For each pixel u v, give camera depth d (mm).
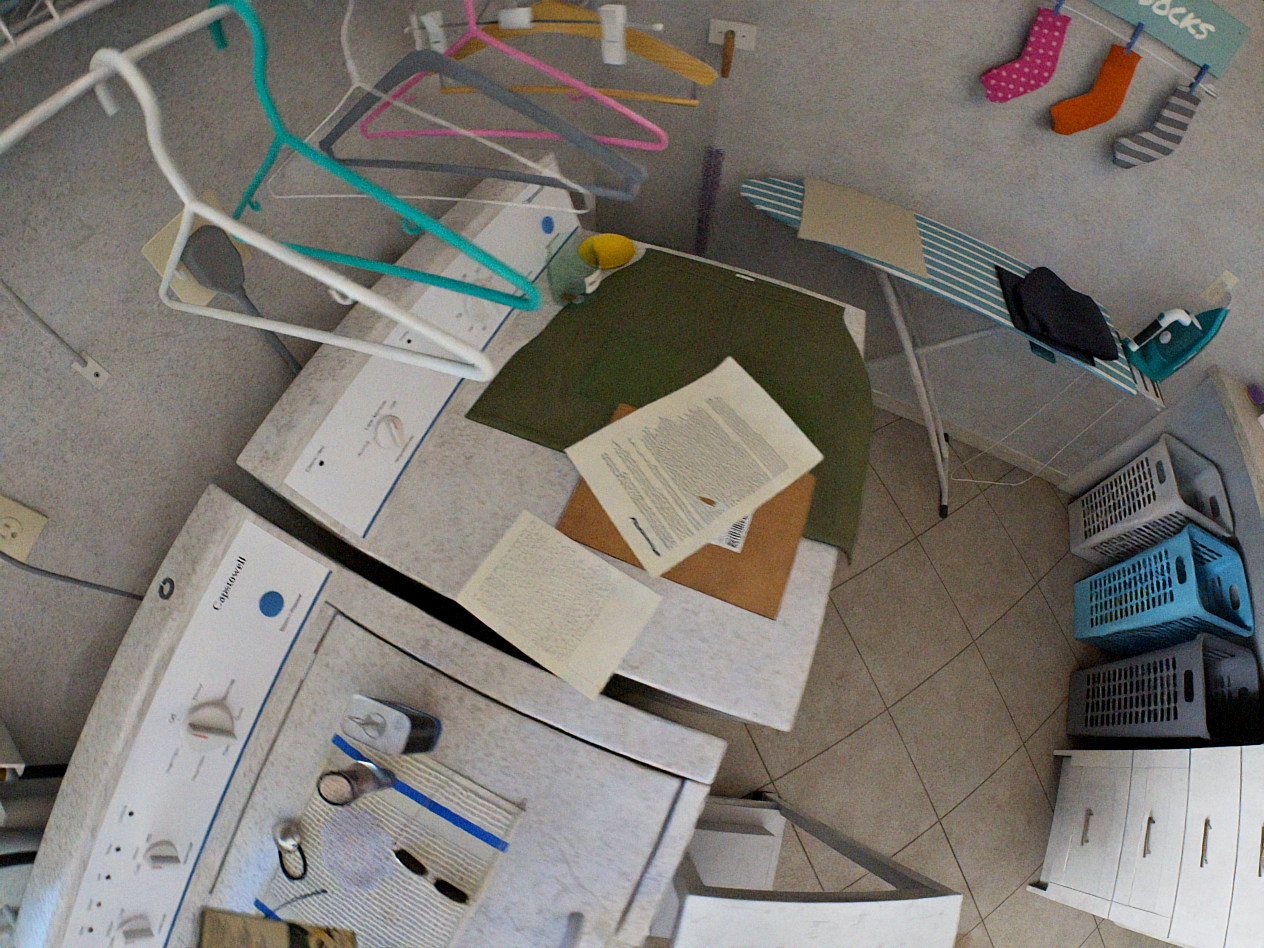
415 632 530
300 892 363
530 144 1005
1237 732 601
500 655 519
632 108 1154
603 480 612
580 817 430
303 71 420
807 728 1232
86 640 372
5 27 61
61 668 336
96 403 348
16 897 215
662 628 532
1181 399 940
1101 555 1329
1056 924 774
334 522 527
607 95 513
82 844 234
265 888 359
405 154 670
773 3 761
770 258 1441
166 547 487
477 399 687
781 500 593
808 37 801
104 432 366
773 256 1429
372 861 391
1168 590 880
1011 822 993
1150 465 1072
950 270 911
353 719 386
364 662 510
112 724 298
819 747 1201
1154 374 771
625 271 815
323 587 541
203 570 390
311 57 418
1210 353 778
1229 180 462
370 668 507
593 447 634
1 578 261
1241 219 494
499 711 488
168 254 374
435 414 654
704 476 613
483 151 859
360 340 291
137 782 304
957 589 1404
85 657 371
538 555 576
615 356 706
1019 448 1558
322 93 465
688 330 741
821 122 980
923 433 1714
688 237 1505
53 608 326
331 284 233
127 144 275
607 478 613
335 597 548
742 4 789
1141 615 965
